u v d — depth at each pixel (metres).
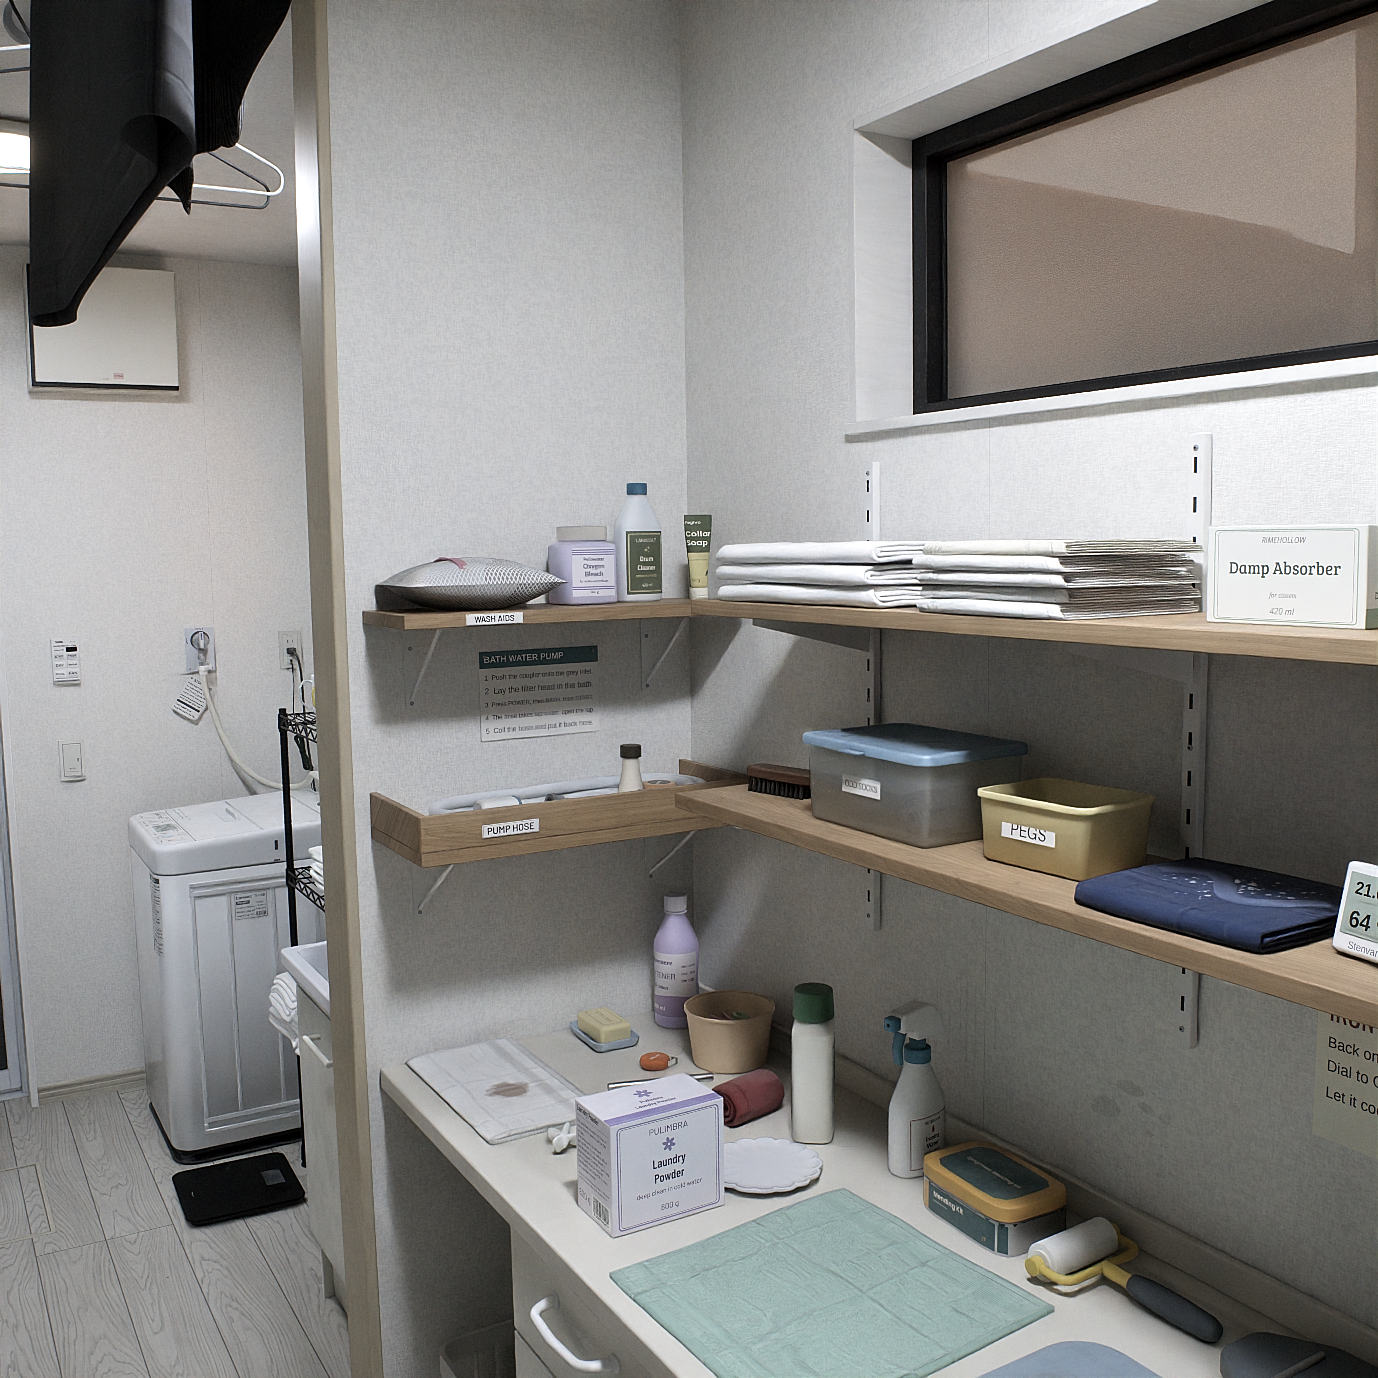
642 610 2.001
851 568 1.516
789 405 1.976
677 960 2.179
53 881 3.942
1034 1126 1.632
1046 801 1.475
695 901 2.307
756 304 2.032
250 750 4.211
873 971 1.890
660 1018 2.201
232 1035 3.594
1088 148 1.622
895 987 1.850
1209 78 1.466
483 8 1.995
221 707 4.155
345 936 2.008
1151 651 1.337
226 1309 2.880
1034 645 1.583
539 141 2.059
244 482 4.136
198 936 3.528
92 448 3.904
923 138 1.827
